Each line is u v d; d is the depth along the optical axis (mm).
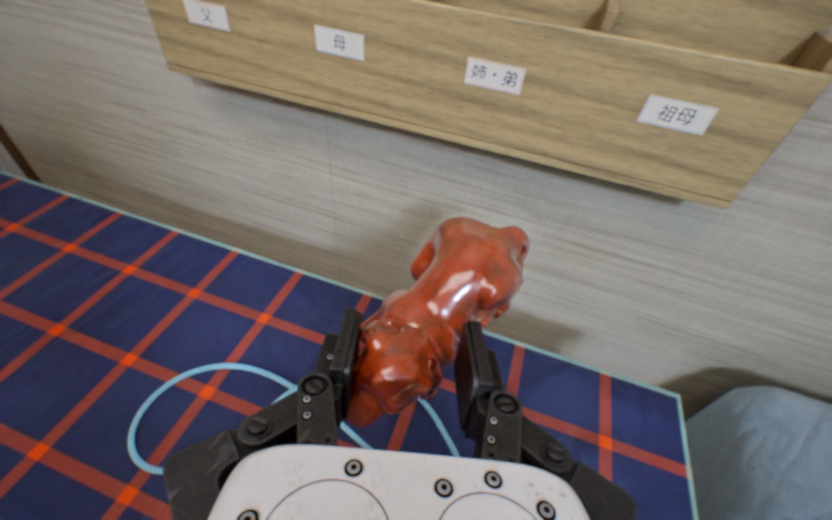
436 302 186
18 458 295
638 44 289
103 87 596
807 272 414
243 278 433
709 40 312
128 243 456
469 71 342
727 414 474
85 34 539
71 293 402
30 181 519
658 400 369
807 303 437
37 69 620
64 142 728
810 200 369
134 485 289
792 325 461
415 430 332
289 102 497
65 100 647
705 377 564
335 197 581
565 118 341
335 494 99
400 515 96
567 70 316
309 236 663
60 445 304
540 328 616
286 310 408
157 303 401
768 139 300
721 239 423
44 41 574
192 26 408
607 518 118
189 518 105
